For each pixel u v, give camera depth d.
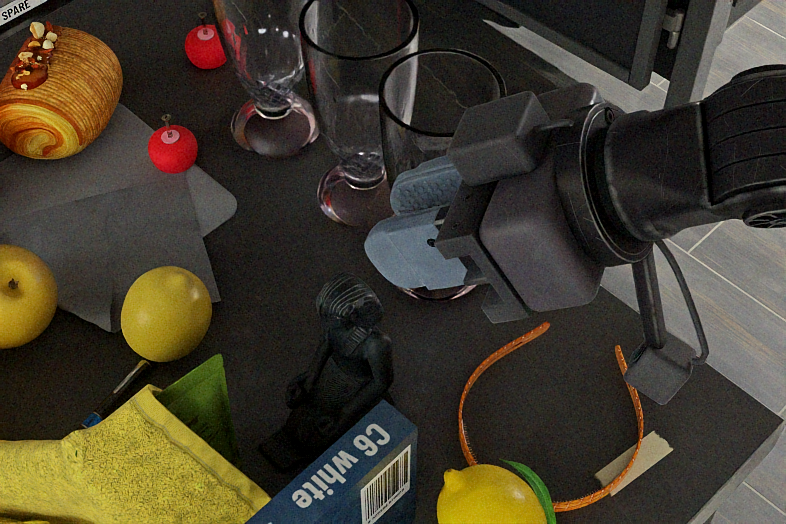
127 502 0.675
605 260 0.491
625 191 0.468
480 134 0.494
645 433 0.811
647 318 0.529
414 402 0.827
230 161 0.972
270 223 0.930
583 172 0.473
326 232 0.924
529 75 2.372
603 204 0.481
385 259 0.554
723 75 2.370
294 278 0.896
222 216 0.932
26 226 0.926
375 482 0.677
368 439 0.673
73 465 0.652
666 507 0.776
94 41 0.961
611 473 0.791
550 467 0.795
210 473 0.696
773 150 0.434
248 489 0.714
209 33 1.028
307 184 0.956
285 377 0.841
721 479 0.789
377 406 0.686
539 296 0.497
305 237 0.921
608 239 0.481
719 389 0.833
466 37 2.444
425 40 2.439
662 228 0.481
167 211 0.935
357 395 0.760
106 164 0.968
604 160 0.475
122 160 0.970
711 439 0.808
